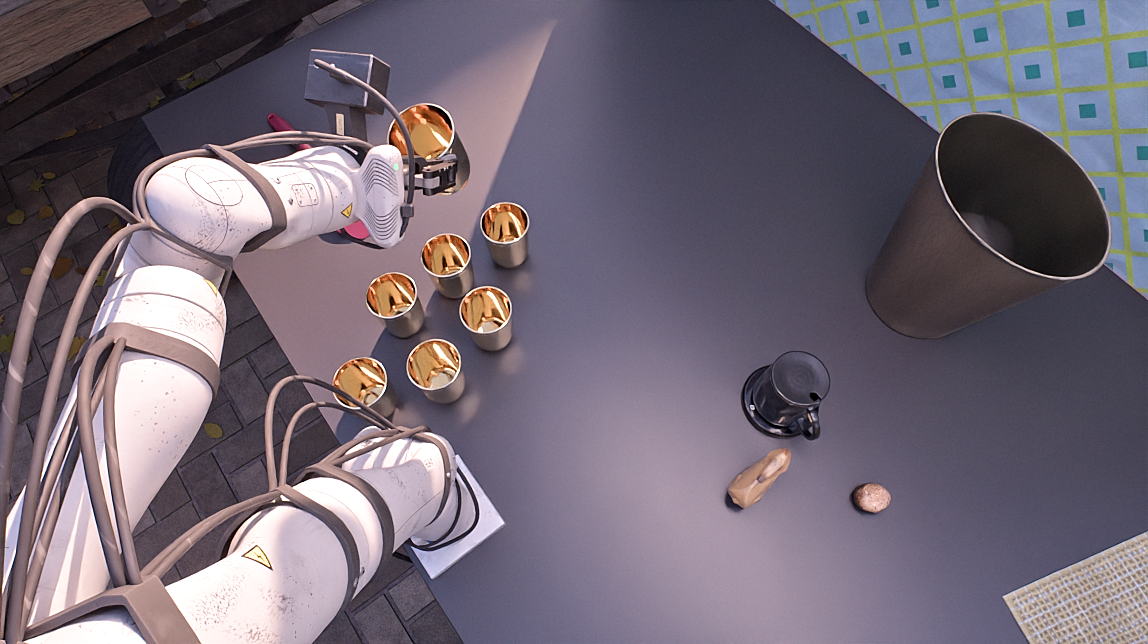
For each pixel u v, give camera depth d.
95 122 2.368
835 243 1.148
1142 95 0.934
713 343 1.070
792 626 0.891
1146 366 1.045
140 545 1.741
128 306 0.370
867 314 1.090
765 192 1.196
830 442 0.999
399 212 0.585
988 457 0.986
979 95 1.141
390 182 0.567
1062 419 1.010
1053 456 0.985
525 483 0.977
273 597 0.337
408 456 0.646
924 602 0.902
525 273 1.129
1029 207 0.936
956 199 1.017
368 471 0.530
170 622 0.265
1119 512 0.949
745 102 1.287
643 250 1.146
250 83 1.322
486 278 1.125
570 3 1.411
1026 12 1.000
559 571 0.924
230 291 2.065
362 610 1.668
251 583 0.327
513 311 1.098
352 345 1.075
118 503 0.269
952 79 1.166
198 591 0.294
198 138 1.263
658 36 1.366
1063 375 1.040
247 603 0.316
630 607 0.903
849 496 0.964
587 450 0.997
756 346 1.067
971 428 1.005
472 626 0.895
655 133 1.256
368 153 0.565
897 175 1.210
